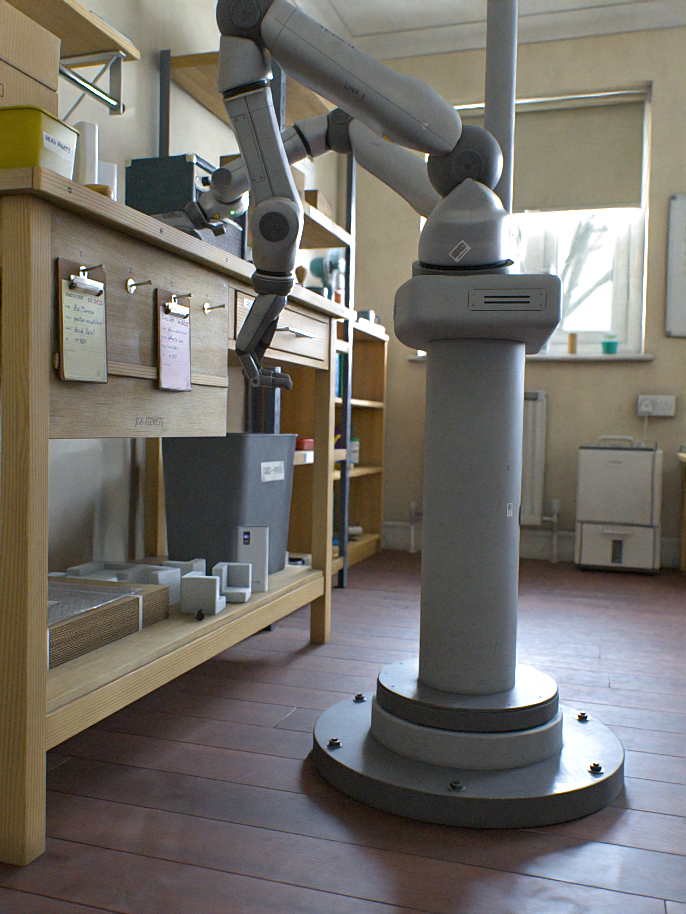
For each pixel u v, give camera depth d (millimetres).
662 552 3685
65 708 1193
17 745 1108
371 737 1473
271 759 1486
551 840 1215
